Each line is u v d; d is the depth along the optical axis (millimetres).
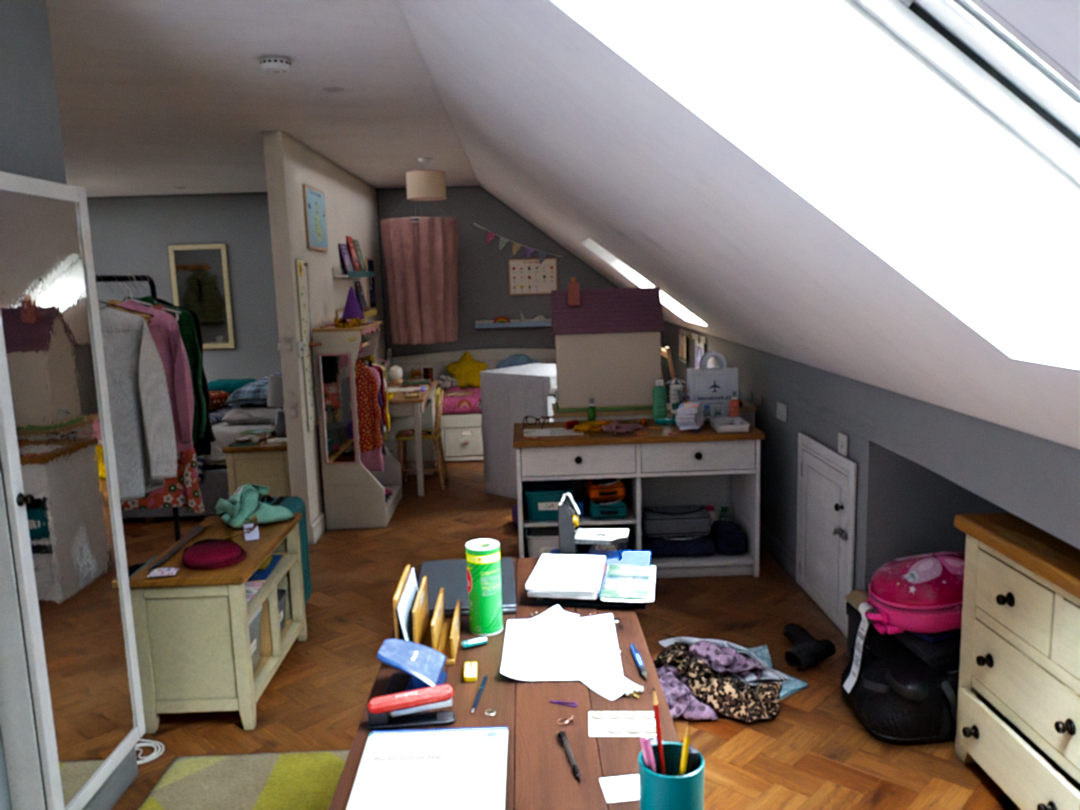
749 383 5048
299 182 5090
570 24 1665
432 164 6302
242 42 2974
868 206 1684
